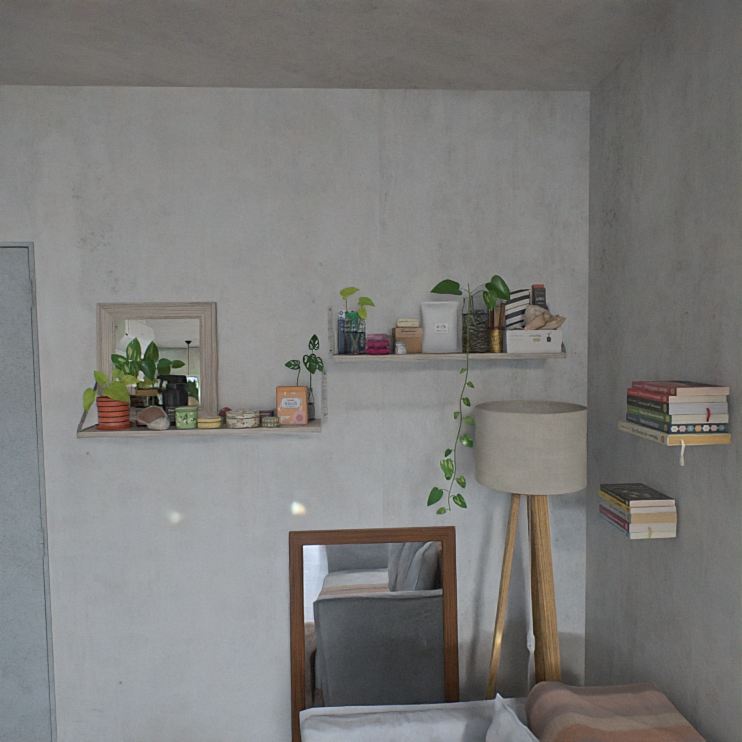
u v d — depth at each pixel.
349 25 1.625
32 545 2.071
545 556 1.827
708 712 1.469
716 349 1.414
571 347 2.140
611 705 1.510
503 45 1.749
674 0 1.523
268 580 2.129
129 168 2.016
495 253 2.104
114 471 2.074
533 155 2.091
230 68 1.875
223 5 1.518
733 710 1.374
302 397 1.958
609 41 1.733
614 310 1.931
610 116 1.936
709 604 1.458
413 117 2.059
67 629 2.098
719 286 1.399
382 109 2.052
